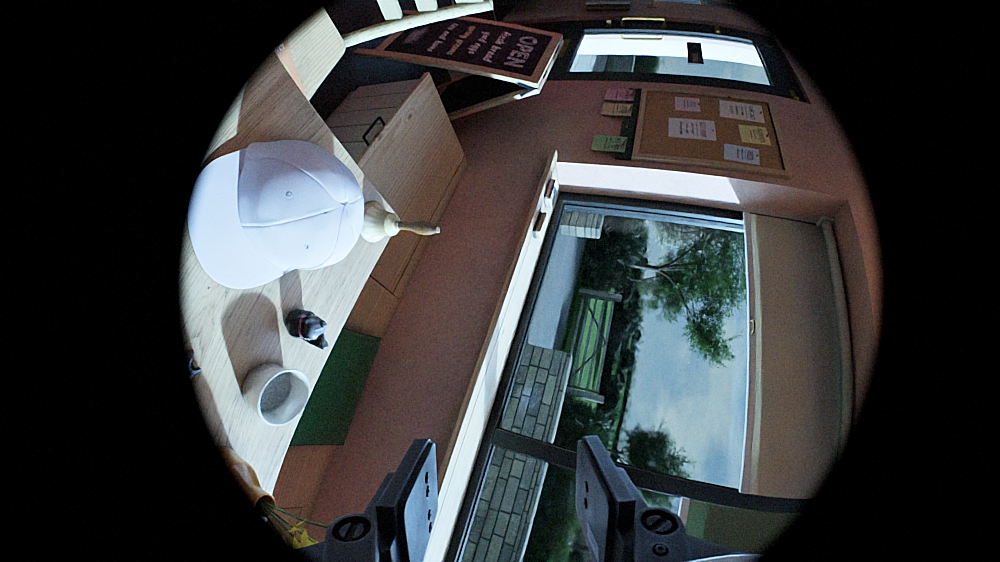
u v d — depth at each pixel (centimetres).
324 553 5.4
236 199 34.3
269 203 34.1
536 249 129.8
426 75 105.0
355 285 59.0
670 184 129.5
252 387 38.5
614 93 150.6
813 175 110.8
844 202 105.0
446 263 121.0
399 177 103.7
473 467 101.1
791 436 86.2
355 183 43.2
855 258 96.5
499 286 111.9
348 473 89.8
